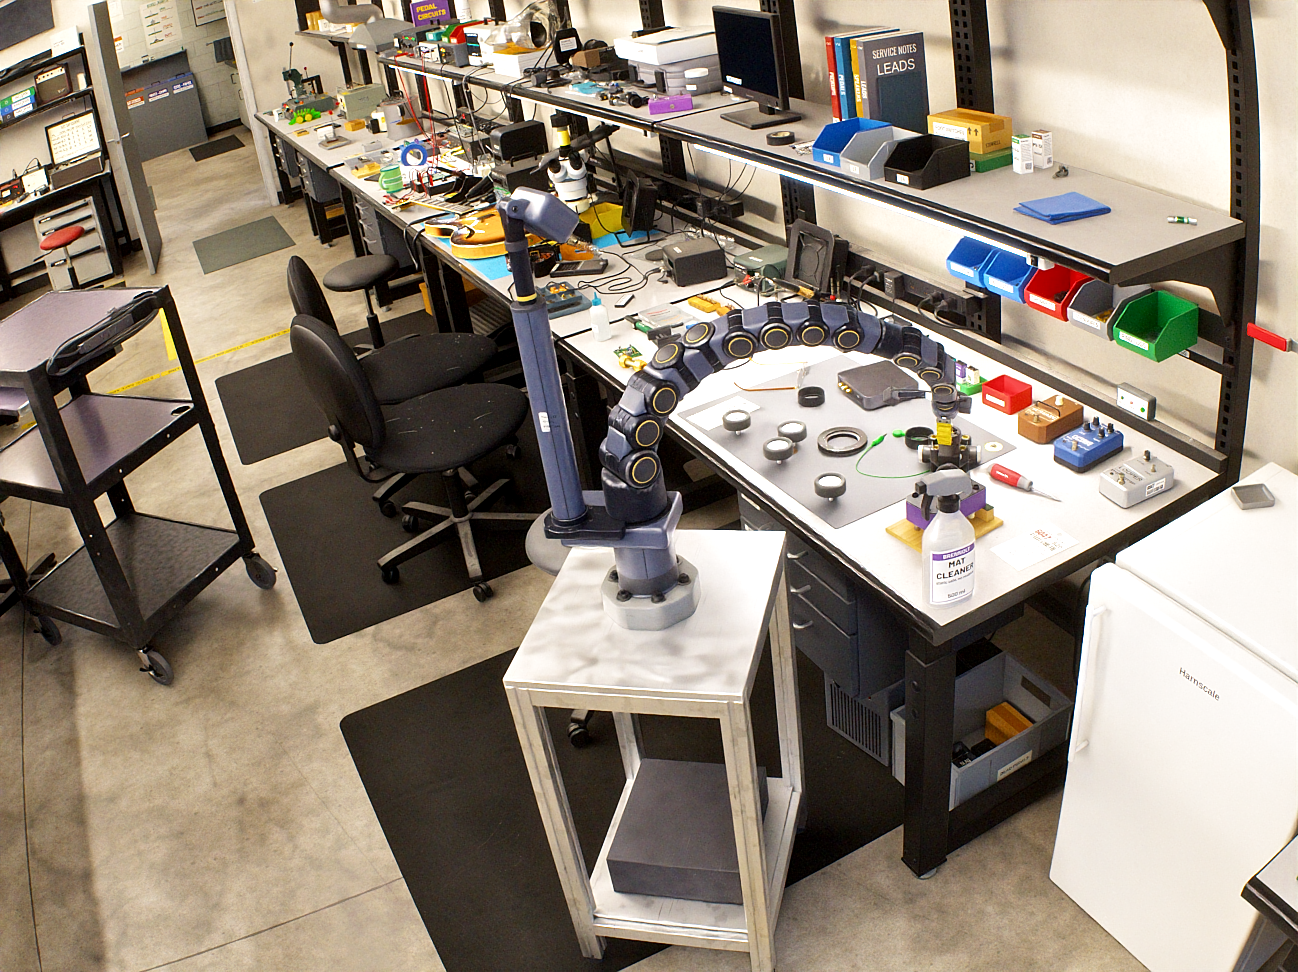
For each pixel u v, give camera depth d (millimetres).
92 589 3337
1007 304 2613
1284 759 1381
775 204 3450
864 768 2515
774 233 3520
